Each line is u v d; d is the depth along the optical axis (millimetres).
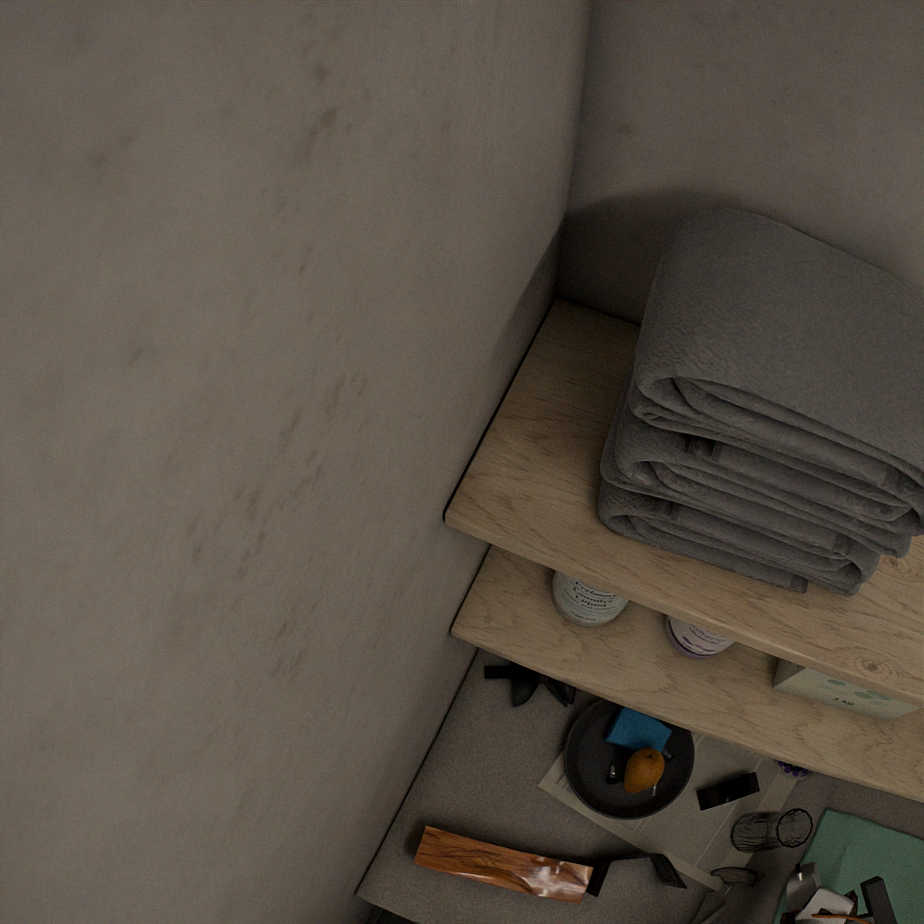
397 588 518
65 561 162
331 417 295
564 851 1098
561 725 1214
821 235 479
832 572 481
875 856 1038
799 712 776
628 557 542
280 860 487
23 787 162
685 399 398
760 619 515
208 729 283
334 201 227
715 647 761
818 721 768
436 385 420
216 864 347
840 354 385
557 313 659
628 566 539
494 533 553
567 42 395
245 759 339
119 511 179
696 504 467
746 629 512
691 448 436
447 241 343
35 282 123
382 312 303
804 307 399
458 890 1064
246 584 274
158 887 276
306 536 316
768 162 453
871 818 1081
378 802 872
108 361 155
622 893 1053
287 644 342
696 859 1077
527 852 1099
